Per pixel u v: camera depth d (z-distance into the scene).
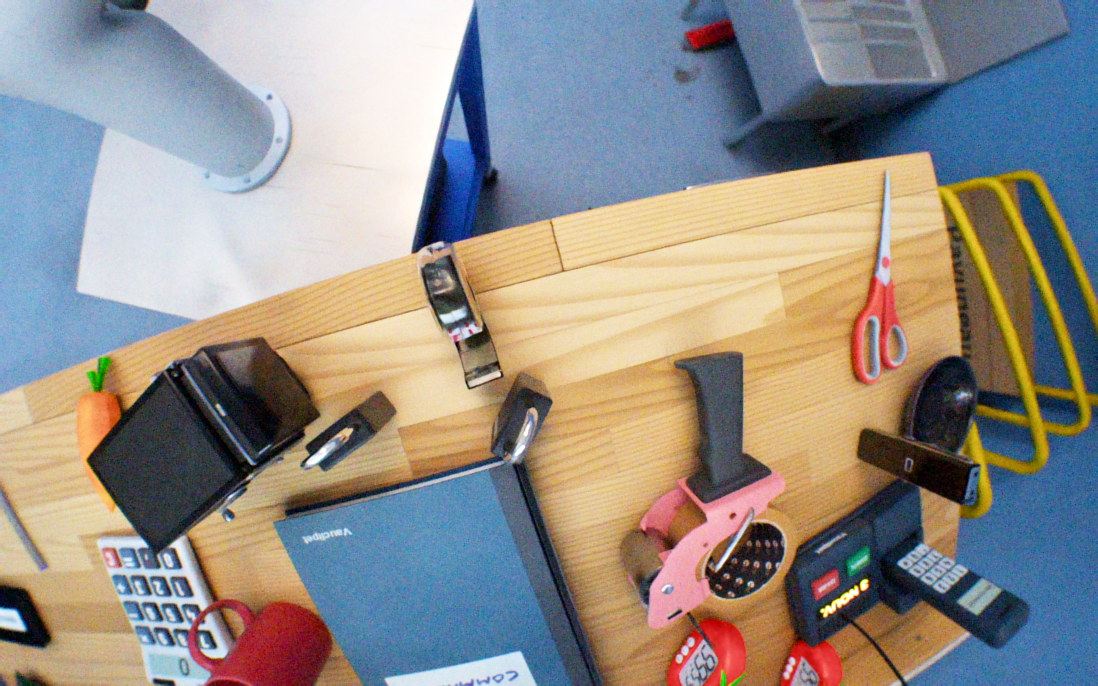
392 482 0.316
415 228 0.408
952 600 0.249
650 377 0.328
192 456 0.197
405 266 0.306
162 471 0.196
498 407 0.319
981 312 0.686
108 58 0.168
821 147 1.164
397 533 0.296
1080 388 0.456
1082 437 0.510
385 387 0.310
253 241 0.392
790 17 0.688
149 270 0.380
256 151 0.359
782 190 0.329
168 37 0.211
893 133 0.933
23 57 0.120
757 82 0.868
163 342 0.289
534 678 0.316
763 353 0.336
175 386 0.195
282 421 0.227
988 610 0.220
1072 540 0.353
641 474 0.334
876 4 0.669
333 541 0.292
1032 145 0.574
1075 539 0.351
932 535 0.379
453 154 0.858
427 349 0.311
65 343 0.981
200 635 0.286
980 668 0.286
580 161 1.101
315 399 0.306
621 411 0.328
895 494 0.341
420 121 0.400
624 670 0.349
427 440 0.316
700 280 0.327
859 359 0.335
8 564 0.278
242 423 0.204
